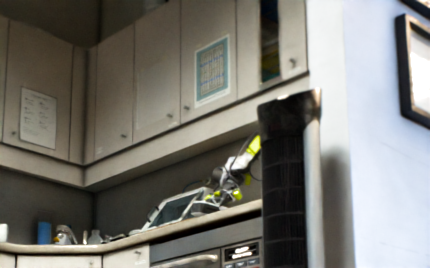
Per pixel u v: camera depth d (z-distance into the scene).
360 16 2.226
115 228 4.359
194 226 2.911
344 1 2.184
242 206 2.730
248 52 3.270
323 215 2.110
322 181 2.131
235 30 3.355
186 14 3.635
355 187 2.063
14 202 4.195
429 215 2.289
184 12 3.650
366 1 2.262
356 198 2.057
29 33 4.022
